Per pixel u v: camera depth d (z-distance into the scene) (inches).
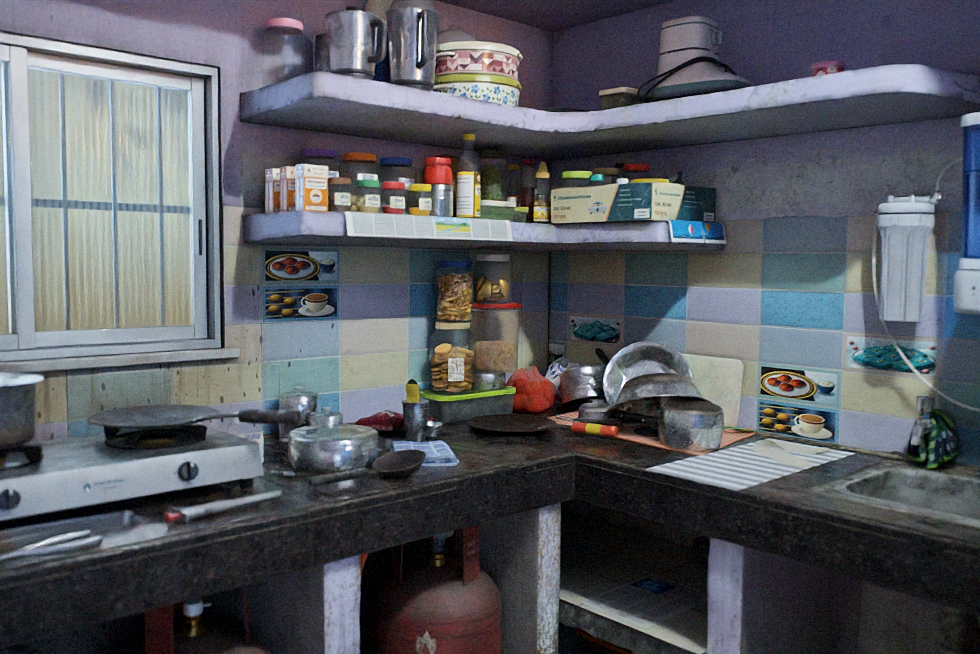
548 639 84.08
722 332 97.06
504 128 92.03
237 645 66.02
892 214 77.93
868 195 84.60
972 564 57.60
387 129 91.70
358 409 97.05
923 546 59.89
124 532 58.07
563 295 114.75
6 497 56.68
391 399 100.05
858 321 85.55
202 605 66.89
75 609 53.24
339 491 68.94
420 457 75.54
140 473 63.12
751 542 69.84
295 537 63.35
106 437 69.99
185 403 83.53
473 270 107.28
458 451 83.88
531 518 82.68
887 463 80.63
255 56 86.60
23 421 60.87
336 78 76.35
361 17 79.92
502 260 102.93
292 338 90.89
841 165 86.62
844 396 86.93
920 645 82.84
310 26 90.48
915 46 80.89
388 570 100.82
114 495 61.62
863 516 63.70
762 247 93.07
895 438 83.35
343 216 81.01
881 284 80.14
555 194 99.05
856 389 85.98
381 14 91.10
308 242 87.47
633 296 106.11
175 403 82.88
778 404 92.32
